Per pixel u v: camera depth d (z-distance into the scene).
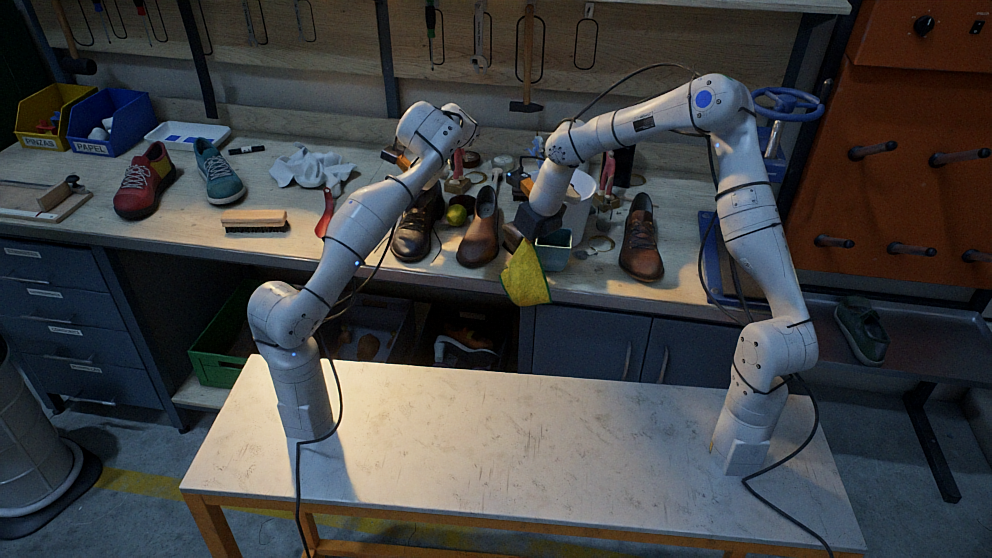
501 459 1.242
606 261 1.699
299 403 1.209
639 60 1.887
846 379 2.543
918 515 2.151
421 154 1.209
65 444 2.269
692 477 1.216
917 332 2.070
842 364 1.924
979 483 2.250
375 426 1.300
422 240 1.694
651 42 1.851
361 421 1.309
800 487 1.203
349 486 1.194
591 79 1.945
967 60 1.631
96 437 2.359
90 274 1.926
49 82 2.351
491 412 1.330
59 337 2.138
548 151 1.317
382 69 2.050
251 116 2.223
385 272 1.678
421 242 1.686
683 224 1.837
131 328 2.051
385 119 2.140
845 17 1.700
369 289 2.696
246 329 2.370
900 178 1.897
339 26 1.982
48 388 2.330
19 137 2.118
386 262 1.686
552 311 1.701
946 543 2.078
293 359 1.159
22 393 1.969
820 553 1.136
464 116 1.502
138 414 2.441
